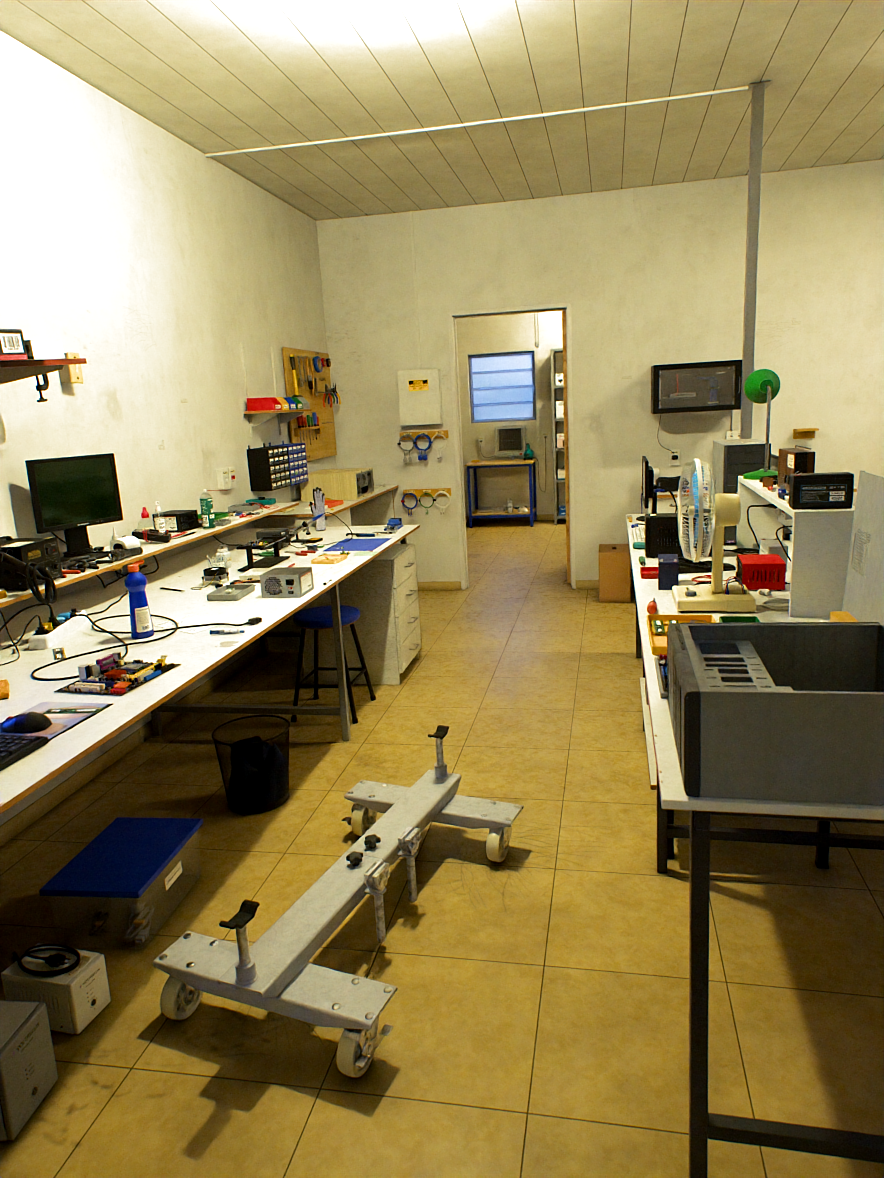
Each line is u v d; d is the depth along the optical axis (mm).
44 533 3133
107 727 1814
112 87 3493
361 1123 1703
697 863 1379
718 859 2576
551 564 7276
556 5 2968
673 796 1326
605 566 5779
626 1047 1861
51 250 3198
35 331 3101
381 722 3830
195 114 3835
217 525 3892
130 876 2309
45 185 3173
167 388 4002
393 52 3276
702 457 5904
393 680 4337
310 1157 1635
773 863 2541
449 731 3682
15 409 2992
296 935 1991
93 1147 1690
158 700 1972
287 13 2922
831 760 1265
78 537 3157
